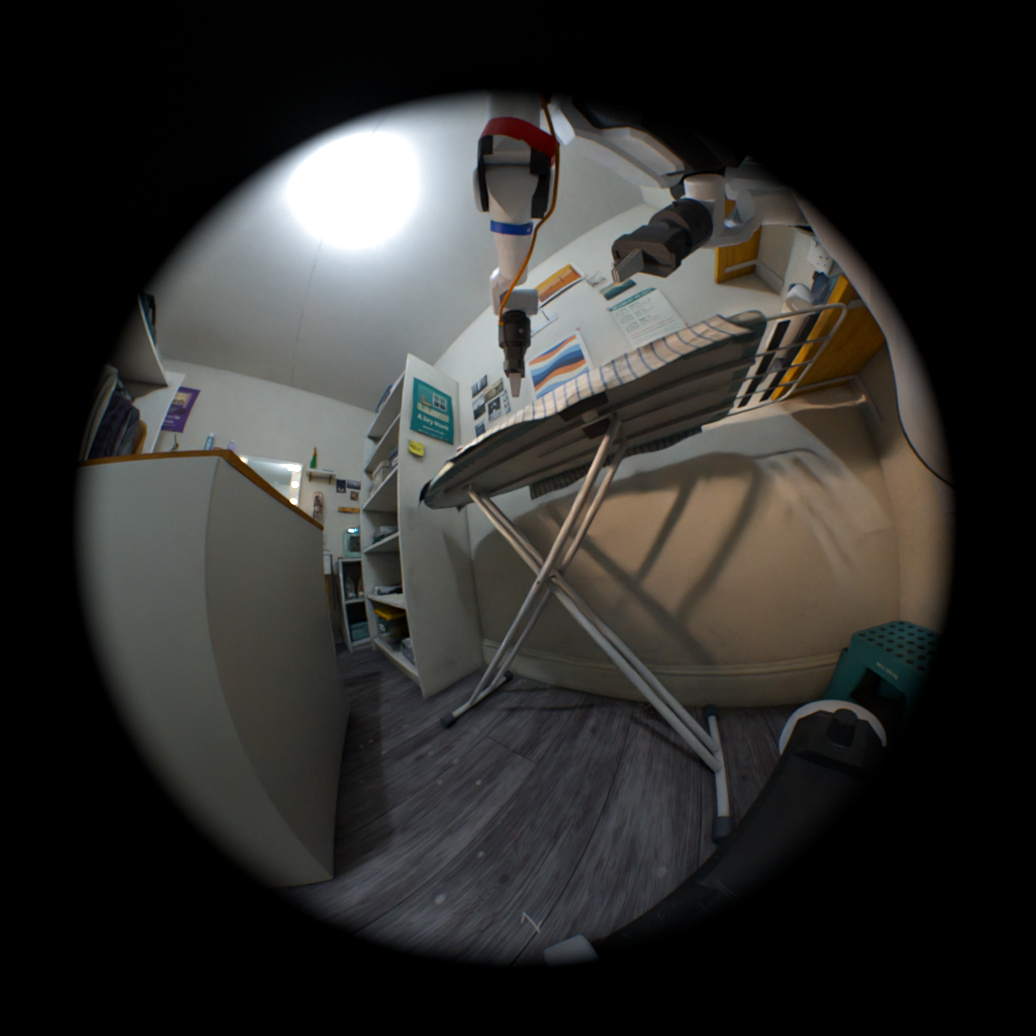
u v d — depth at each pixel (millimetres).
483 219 527
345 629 1175
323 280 589
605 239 548
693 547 481
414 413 900
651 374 259
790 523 317
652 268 165
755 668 332
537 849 161
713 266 318
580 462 597
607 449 368
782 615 315
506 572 909
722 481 432
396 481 991
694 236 107
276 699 200
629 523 598
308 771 185
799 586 293
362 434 1764
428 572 842
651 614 543
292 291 551
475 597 1020
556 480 703
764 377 239
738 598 396
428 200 380
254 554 234
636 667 382
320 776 208
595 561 664
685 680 443
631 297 531
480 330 1119
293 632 332
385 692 710
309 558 496
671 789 214
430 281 832
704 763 237
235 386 805
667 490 528
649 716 442
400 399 1138
